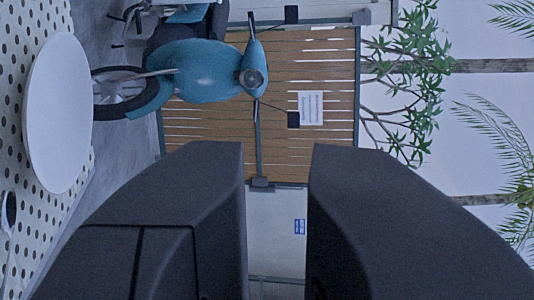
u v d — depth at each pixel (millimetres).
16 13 641
